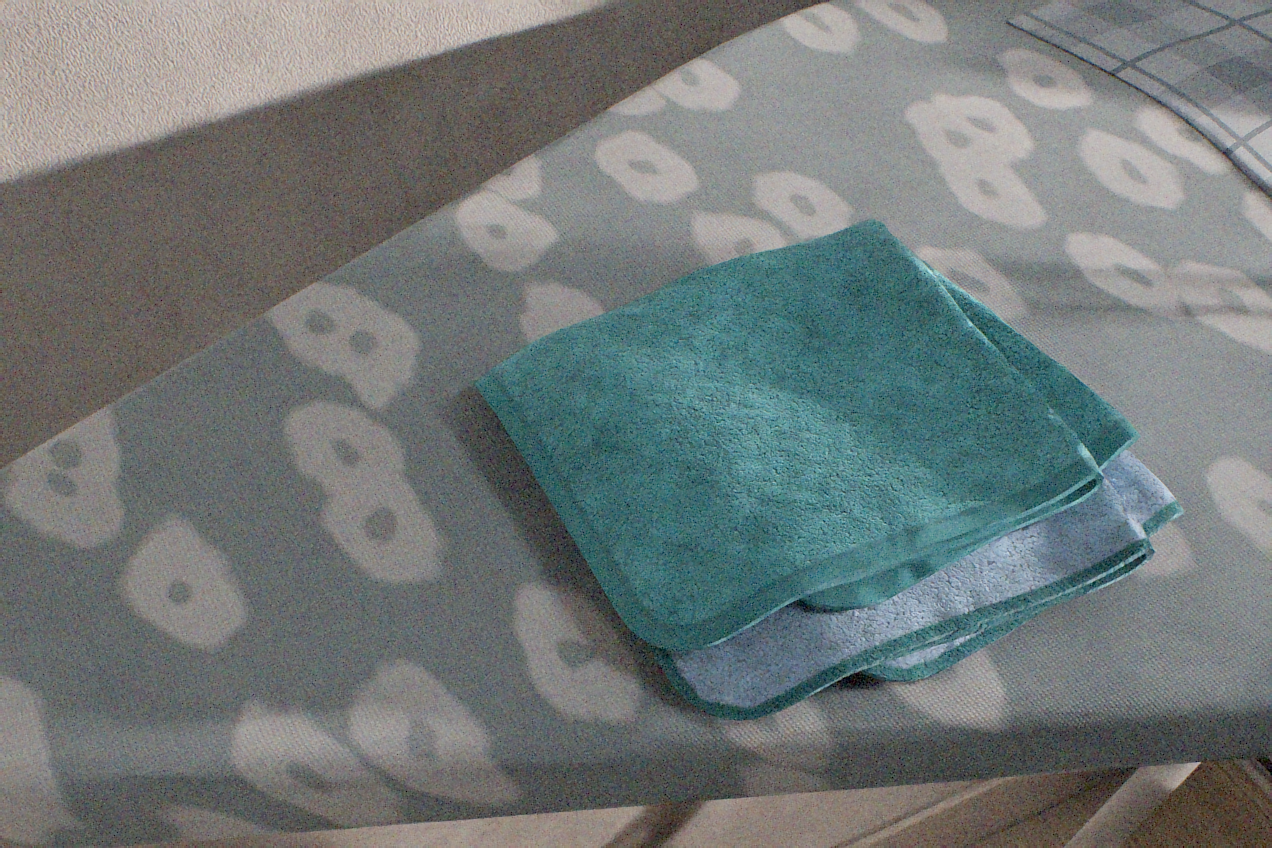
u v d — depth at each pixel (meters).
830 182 0.503
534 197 0.491
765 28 0.568
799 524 0.363
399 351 0.438
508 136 0.624
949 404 0.393
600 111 0.638
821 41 0.563
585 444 0.387
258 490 0.399
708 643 0.350
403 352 0.438
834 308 0.415
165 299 0.598
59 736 0.345
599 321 0.413
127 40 0.521
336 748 0.347
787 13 0.650
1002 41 0.568
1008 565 0.371
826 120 0.528
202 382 0.426
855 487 0.372
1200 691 0.368
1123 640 0.376
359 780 0.348
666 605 0.356
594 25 0.607
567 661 0.365
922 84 0.546
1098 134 0.528
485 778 0.352
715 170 0.505
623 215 0.486
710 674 0.354
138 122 0.543
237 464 0.405
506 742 0.351
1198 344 0.454
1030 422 0.384
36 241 0.556
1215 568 0.393
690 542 0.363
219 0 0.527
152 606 0.371
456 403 0.424
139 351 0.609
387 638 0.368
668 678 0.356
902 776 0.373
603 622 0.373
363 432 0.415
